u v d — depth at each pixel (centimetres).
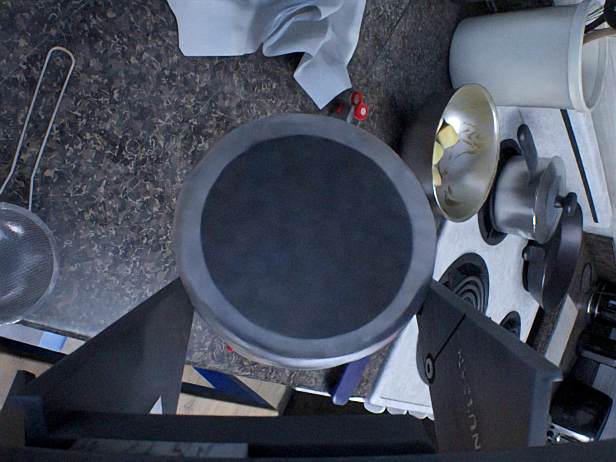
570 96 45.8
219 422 5.7
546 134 77.0
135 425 5.6
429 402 73.2
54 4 24.5
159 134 31.3
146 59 29.4
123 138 29.6
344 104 42.8
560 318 124.2
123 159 29.9
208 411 45.8
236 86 34.8
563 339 133.9
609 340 147.6
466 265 74.1
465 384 8.8
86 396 6.3
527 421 6.2
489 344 7.7
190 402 44.0
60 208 27.7
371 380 58.3
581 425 131.0
